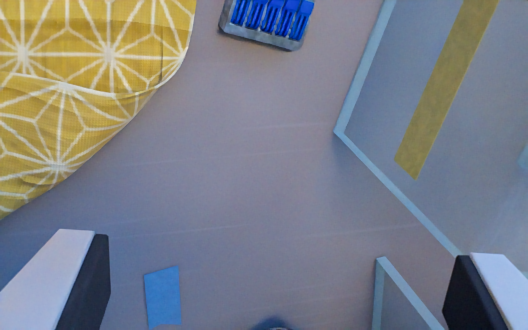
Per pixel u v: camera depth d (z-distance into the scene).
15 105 0.209
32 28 0.203
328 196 0.279
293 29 0.224
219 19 0.222
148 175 0.245
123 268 0.263
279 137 0.255
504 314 0.076
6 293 0.073
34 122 0.210
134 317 0.278
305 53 0.240
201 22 0.221
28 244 0.243
